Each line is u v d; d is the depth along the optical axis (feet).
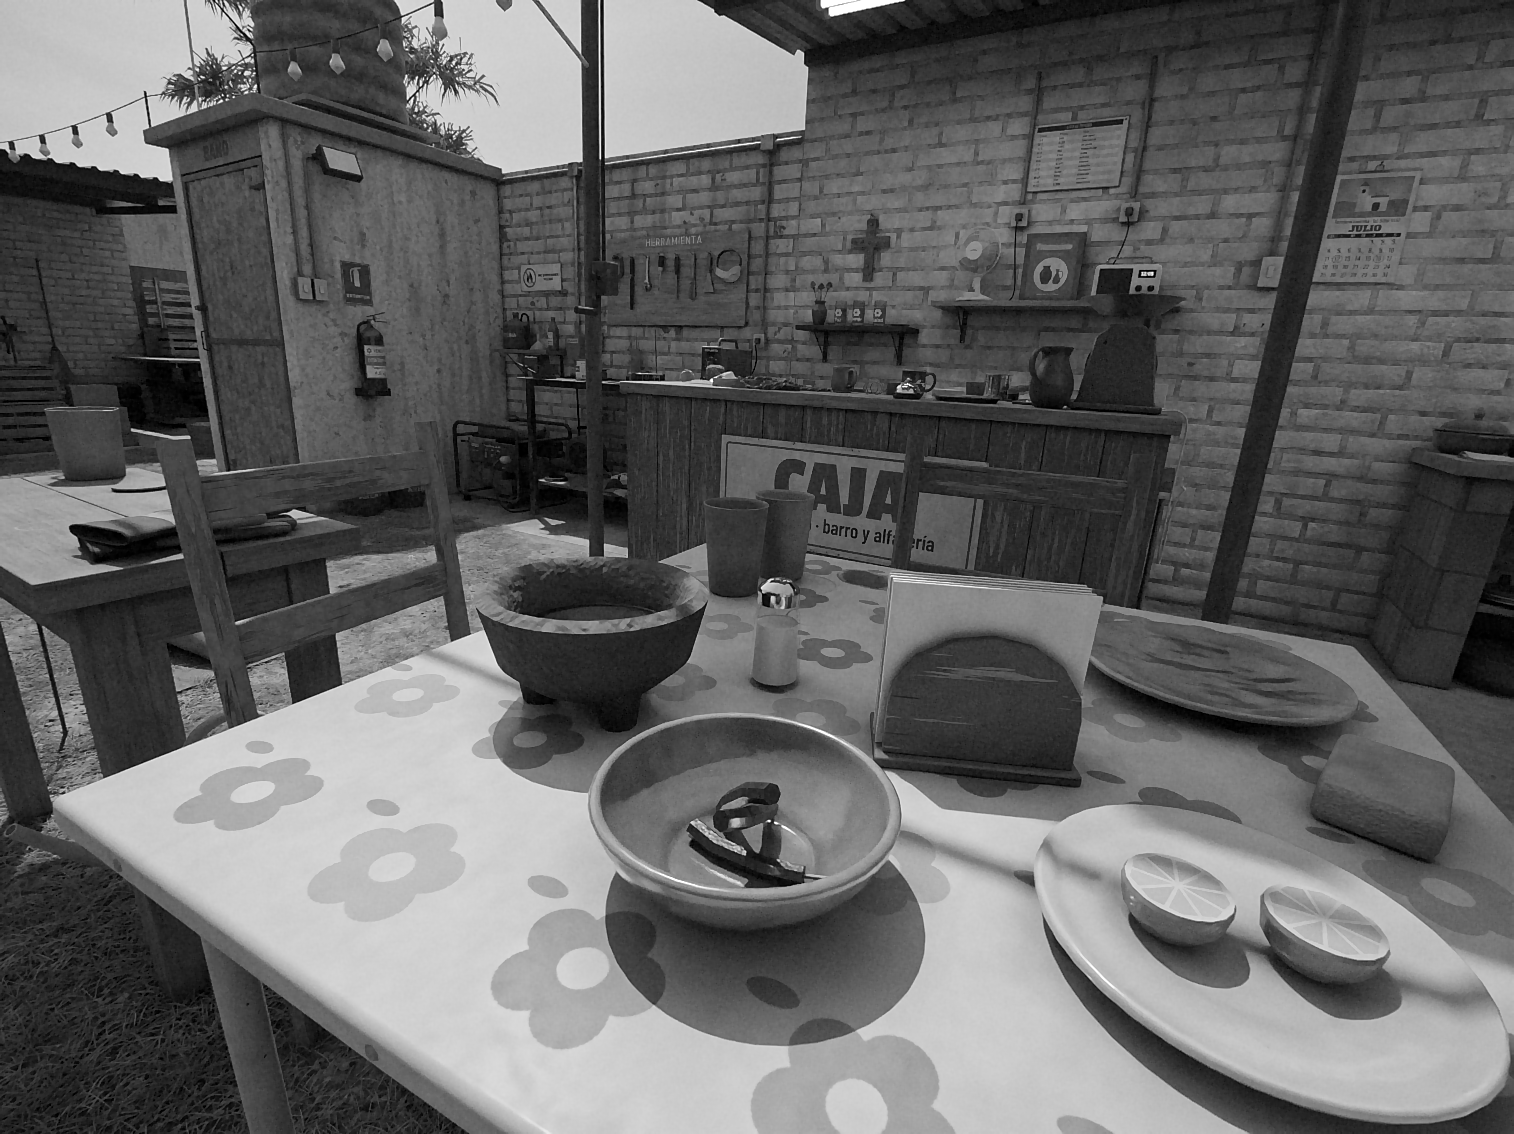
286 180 12.181
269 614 2.874
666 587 1.783
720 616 2.315
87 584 2.729
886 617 1.477
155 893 1.079
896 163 11.306
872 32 10.908
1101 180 9.885
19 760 4.569
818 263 12.362
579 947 0.983
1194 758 1.559
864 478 7.231
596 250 8.068
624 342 14.970
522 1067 0.809
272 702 6.444
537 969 0.944
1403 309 8.552
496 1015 0.873
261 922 0.994
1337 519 9.369
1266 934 0.968
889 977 0.957
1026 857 1.212
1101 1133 0.762
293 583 3.547
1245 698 1.822
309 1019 3.202
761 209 12.689
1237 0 8.699
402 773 1.370
